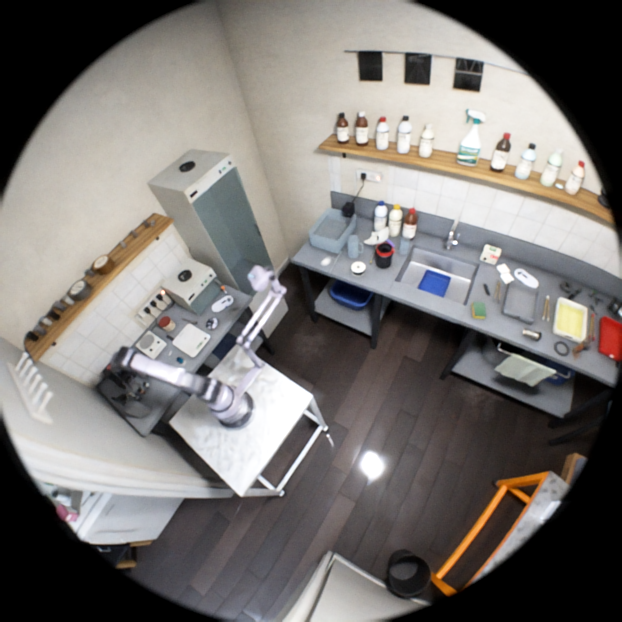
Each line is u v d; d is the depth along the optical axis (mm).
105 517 1326
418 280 1936
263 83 1698
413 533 1679
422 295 1656
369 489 1881
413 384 2246
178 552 1798
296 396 1455
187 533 1871
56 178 1139
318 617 739
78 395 1363
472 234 1728
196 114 1629
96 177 1300
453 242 1774
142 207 1581
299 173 2162
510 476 1746
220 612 1524
